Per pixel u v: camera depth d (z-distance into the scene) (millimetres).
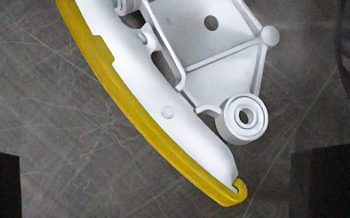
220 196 259
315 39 316
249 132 262
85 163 299
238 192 257
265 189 329
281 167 328
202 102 264
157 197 313
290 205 126
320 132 330
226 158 260
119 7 261
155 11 265
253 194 328
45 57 282
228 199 256
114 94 257
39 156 292
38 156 292
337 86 326
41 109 287
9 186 115
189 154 255
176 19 268
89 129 295
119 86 251
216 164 258
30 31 277
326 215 104
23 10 274
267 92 316
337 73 324
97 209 306
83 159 298
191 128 258
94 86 291
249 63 274
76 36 257
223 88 268
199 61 264
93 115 294
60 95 288
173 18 267
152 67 258
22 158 290
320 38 316
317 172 107
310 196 110
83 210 304
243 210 328
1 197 109
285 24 309
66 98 289
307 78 320
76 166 298
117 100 257
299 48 315
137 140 303
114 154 302
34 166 293
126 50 256
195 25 270
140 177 308
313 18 313
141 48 258
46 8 277
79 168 299
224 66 270
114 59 252
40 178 295
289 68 316
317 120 327
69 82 287
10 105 283
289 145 327
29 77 282
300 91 321
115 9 264
